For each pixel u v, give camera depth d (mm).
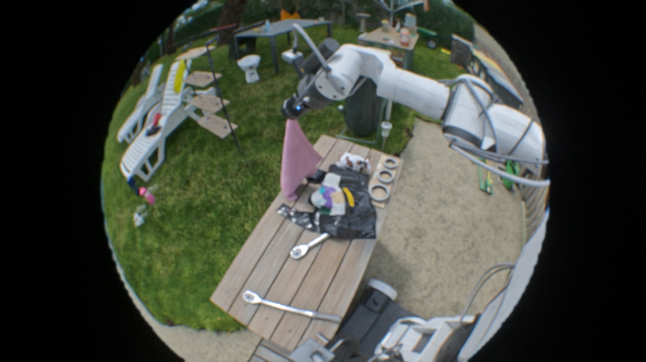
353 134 2188
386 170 889
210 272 1313
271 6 5747
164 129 1938
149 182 1886
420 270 1329
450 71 3541
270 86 2886
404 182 1794
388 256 1412
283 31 2708
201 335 1016
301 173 792
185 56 1318
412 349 481
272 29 2901
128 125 2405
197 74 1643
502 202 1611
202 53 1218
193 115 2321
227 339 1037
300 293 626
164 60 7483
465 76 277
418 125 2285
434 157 1973
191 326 1007
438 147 2063
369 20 5586
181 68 1918
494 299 212
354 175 855
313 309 593
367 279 1322
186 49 7244
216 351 954
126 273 1139
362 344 925
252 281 647
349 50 366
